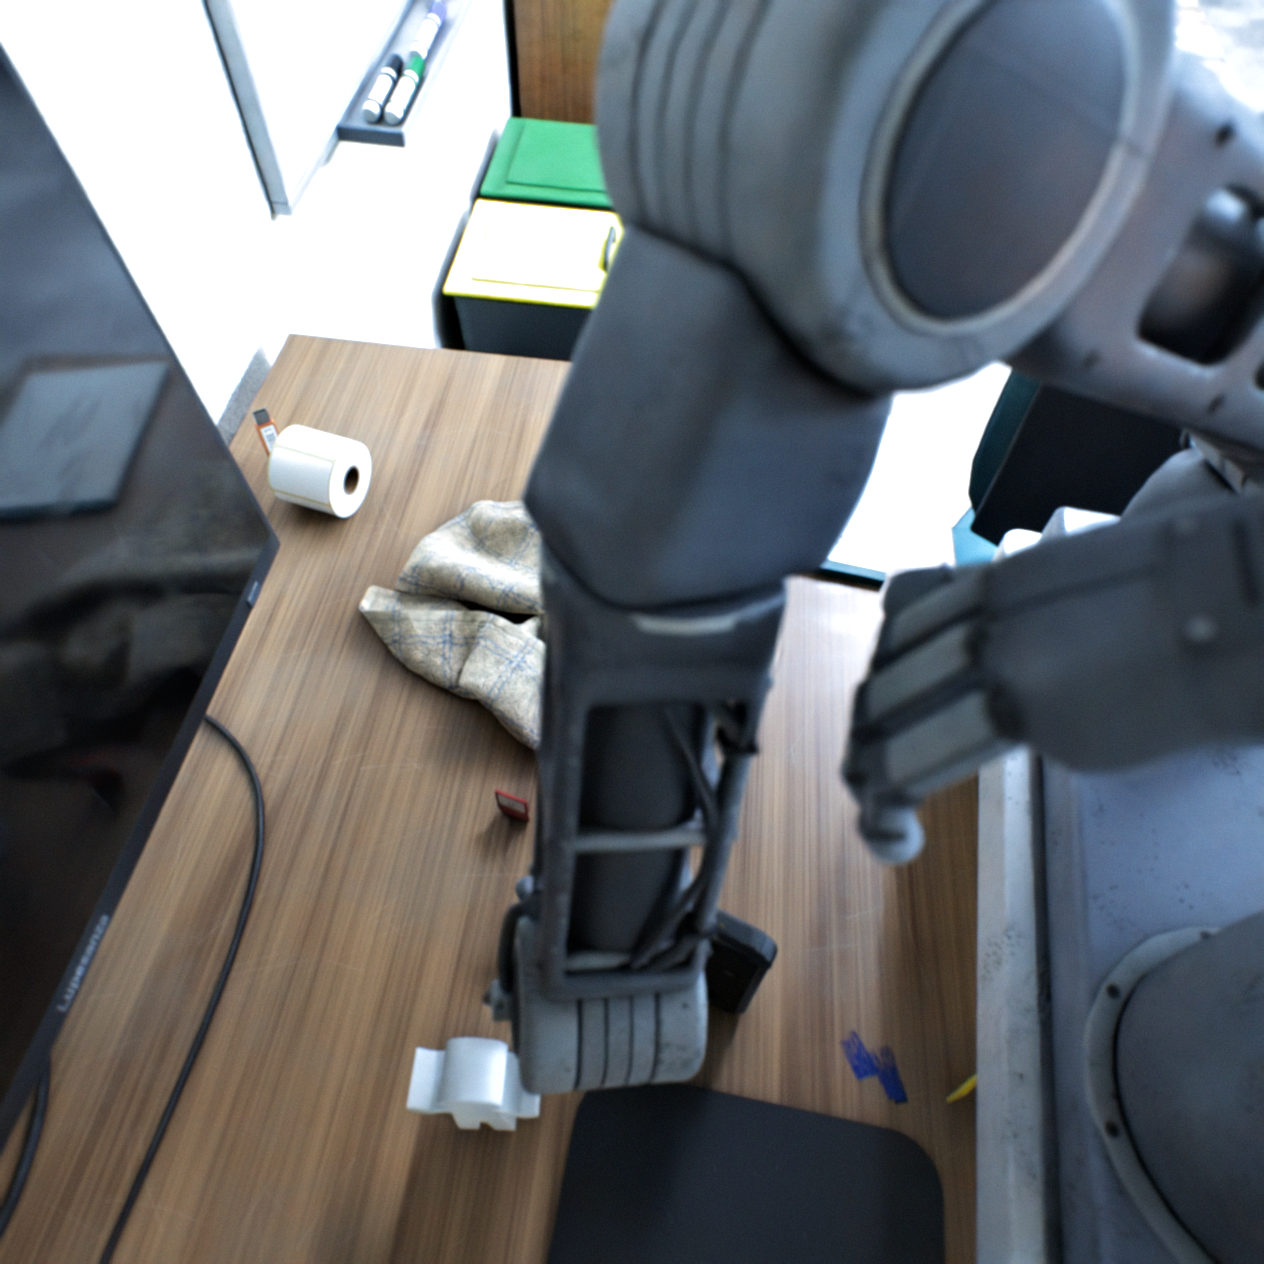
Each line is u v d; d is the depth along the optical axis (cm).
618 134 21.7
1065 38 17.0
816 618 75.5
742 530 22.1
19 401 37.3
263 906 60.4
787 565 23.6
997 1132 43.8
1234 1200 33.8
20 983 39.7
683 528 21.2
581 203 166.8
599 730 27.5
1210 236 25.4
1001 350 21.2
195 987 57.4
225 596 53.1
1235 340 26.9
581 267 153.7
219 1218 50.7
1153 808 47.8
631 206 22.6
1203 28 313.2
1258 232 27.0
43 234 38.1
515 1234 50.6
